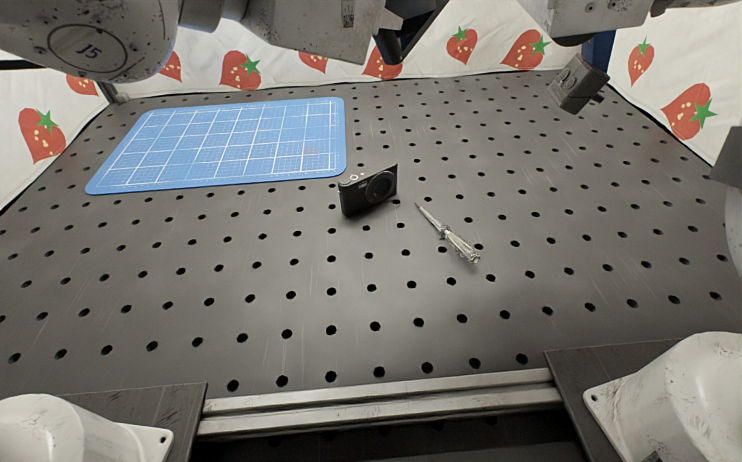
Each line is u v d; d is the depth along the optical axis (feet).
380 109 2.421
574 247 1.496
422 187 1.813
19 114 1.925
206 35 2.418
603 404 0.937
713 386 0.720
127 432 0.919
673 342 1.066
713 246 1.472
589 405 0.938
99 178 1.957
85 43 0.458
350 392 1.017
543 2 0.810
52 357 1.231
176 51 2.500
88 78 0.525
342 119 2.325
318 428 1.007
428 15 0.971
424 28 0.978
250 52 2.523
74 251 1.584
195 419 0.963
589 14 0.793
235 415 1.000
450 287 1.376
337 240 1.573
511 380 1.024
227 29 2.392
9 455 0.628
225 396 1.117
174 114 2.461
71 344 1.263
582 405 0.952
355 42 0.698
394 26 0.852
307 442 1.018
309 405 1.012
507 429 1.023
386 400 1.014
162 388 1.025
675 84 2.053
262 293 1.388
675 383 0.752
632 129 2.128
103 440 0.778
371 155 2.034
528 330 1.238
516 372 1.040
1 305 1.392
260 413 1.002
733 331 1.208
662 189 1.735
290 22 0.612
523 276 1.400
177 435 0.936
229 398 1.017
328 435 1.064
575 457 0.969
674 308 1.277
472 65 2.715
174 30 0.541
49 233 1.672
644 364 1.023
